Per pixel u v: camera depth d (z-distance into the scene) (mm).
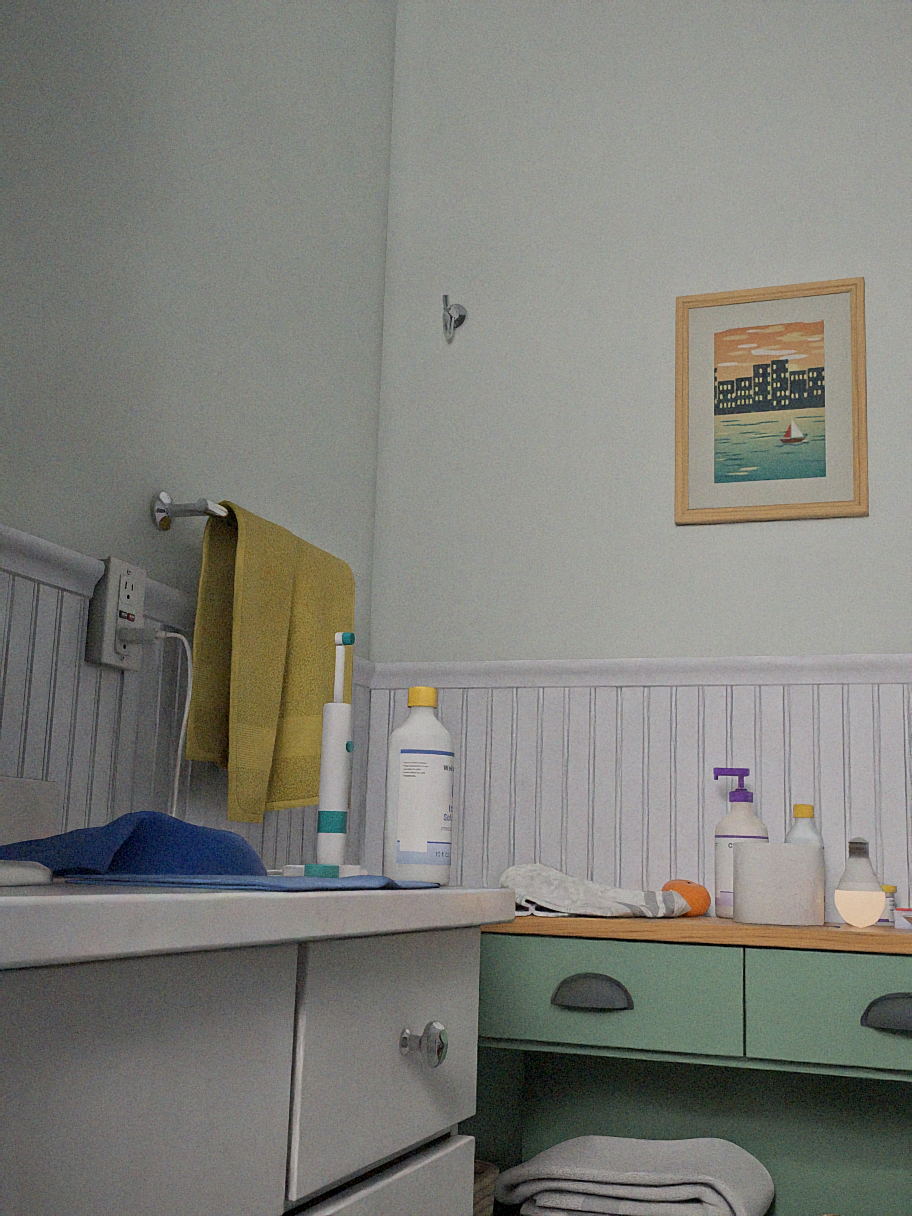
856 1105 1885
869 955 1631
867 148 2158
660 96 2289
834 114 2185
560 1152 1840
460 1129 1779
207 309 1817
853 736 2002
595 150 2311
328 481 2154
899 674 1992
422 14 2470
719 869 1934
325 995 944
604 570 2175
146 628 1544
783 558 2086
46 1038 659
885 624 2021
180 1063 769
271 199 2001
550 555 2209
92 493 1561
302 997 917
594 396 2233
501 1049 1945
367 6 2362
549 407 2255
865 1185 1864
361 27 2334
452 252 2365
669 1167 1734
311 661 1842
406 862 1230
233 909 776
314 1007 928
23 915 603
